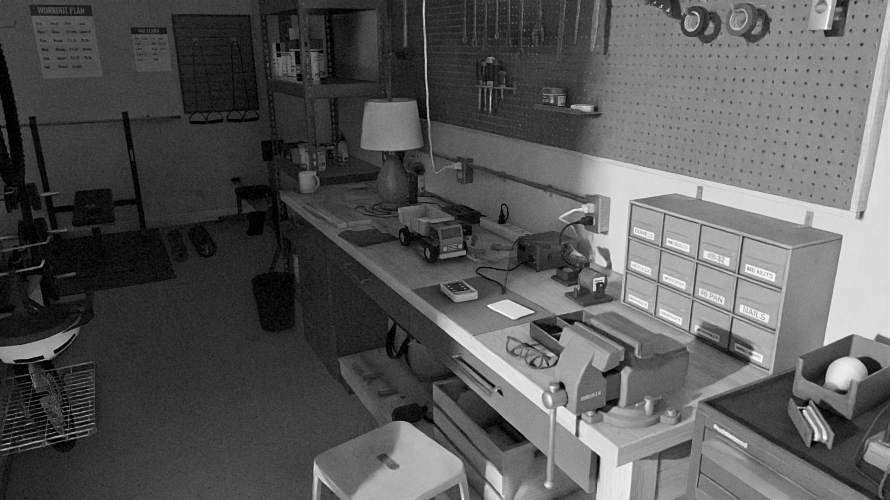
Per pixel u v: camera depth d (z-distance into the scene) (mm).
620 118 1841
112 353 3494
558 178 2182
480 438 1964
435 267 2045
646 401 1184
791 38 1356
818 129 1334
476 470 2037
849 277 1349
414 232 2202
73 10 5197
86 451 2648
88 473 2511
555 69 2068
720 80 1526
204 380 3200
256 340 3627
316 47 3162
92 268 4676
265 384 3155
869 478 944
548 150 2208
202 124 5873
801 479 974
